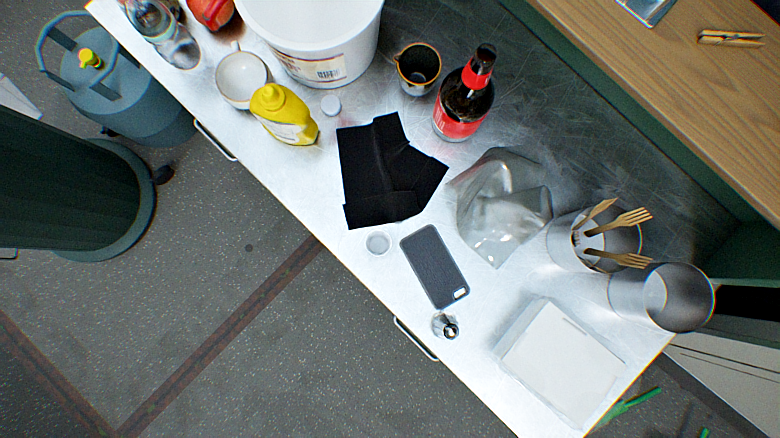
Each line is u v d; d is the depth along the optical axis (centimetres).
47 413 170.9
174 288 175.4
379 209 85.8
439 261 84.2
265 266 176.4
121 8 81.8
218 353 173.3
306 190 86.3
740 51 56.0
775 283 67.6
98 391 171.7
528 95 88.2
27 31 184.6
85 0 185.9
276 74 88.3
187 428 170.7
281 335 174.0
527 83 88.4
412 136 87.4
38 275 175.6
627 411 172.1
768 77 55.8
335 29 68.7
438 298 83.5
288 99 72.0
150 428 170.6
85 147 149.0
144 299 175.0
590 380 76.0
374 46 83.6
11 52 183.7
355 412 171.5
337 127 87.4
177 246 176.9
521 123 87.7
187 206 178.4
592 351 76.5
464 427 171.3
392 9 89.7
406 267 85.1
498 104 88.0
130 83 136.8
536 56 89.0
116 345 173.3
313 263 176.6
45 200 126.7
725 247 84.0
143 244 176.9
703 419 172.0
